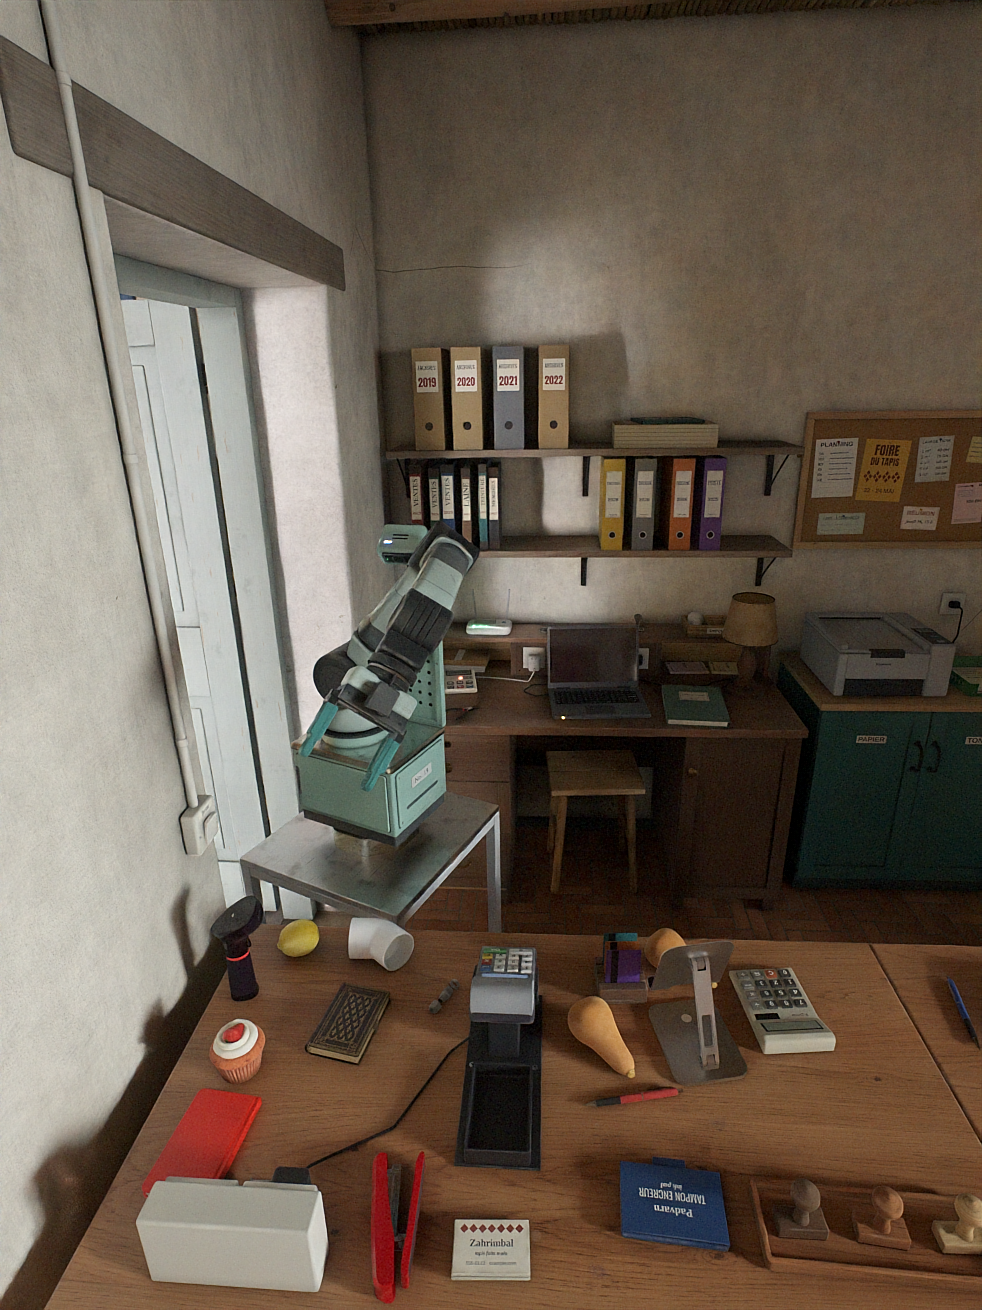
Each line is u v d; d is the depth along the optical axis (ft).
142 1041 3.586
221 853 8.711
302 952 4.072
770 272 8.158
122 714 3.415
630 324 8.445
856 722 8.158
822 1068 3.404
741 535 9.142
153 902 3.687
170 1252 2.574
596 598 9.590
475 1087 3.328
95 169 3.129
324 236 6.466
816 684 8.580
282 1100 3.308
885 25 7.335
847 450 8.700
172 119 3.822
